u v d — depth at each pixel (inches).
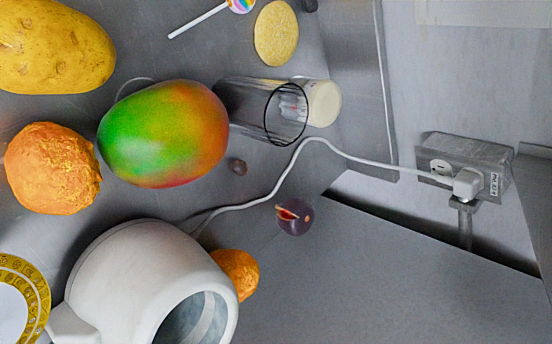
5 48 10.70
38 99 13.90
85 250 15.65
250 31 19.34
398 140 24.45
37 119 14.03
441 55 19.67
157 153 13.97
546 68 16.85
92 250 15.46
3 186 13.80
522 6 16.18
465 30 18.24
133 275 14.10
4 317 11.48
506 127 19.41
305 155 24.25
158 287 13.58
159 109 14.08
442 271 22.30
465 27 18.17
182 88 14.79
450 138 21.31
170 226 17.07
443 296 21.09
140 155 13.88
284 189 23.66
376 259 24.04
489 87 18.91
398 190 26.81
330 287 23.22
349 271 23.80
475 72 18.98
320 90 20.22
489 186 19.63
